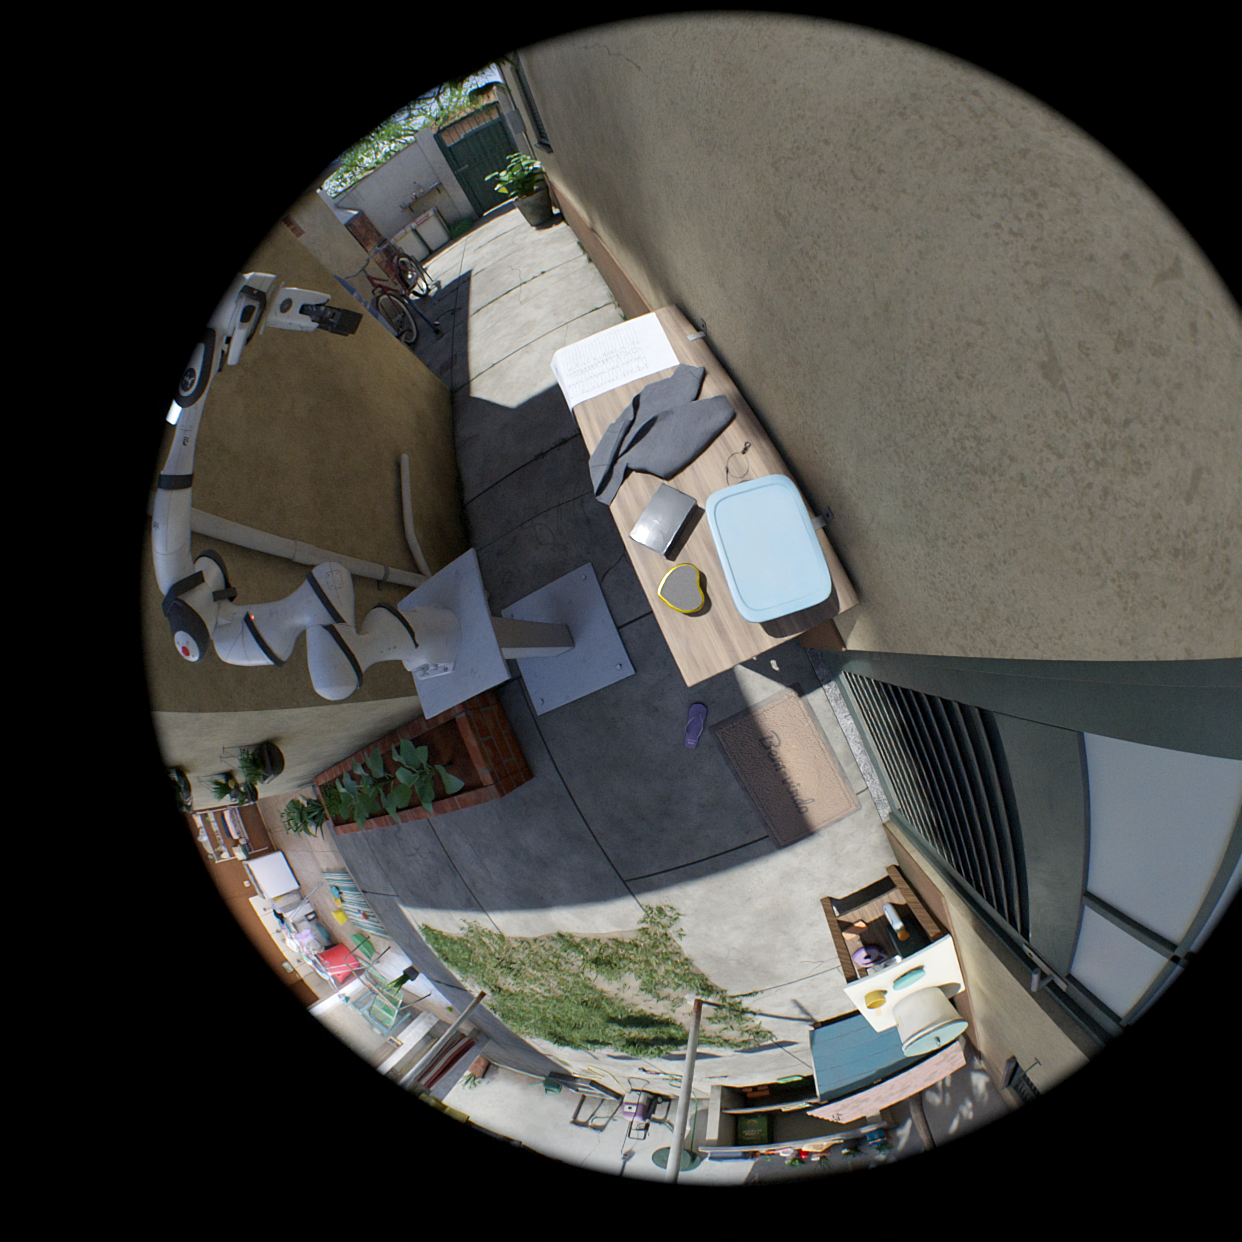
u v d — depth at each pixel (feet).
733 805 4.135
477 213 6.749
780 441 1.919
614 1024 3.411
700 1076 2.979
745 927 3.846
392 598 2.778
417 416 3.910
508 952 3.721
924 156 0.215
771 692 4.309
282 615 0.847
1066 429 0.407
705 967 3.726
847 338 0.883
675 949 3.756
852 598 1.804
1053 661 0.751
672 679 4.366
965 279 0.405
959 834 2.088
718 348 2.008
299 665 1.347
